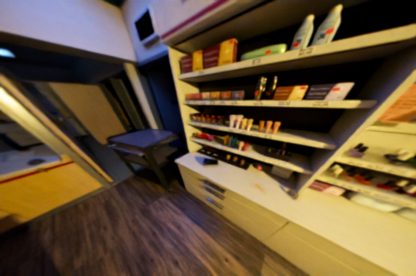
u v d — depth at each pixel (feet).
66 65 9.973
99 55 3.417
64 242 3.185
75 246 3.094
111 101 9.217
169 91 5.708
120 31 3.422
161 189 5.019
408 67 0.921
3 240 3.249
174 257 2.854
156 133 4.580
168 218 3.792
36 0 2.317
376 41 0.918
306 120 2.001
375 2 1.140
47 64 9.634
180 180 5.561
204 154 3.663
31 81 9.690
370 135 1.643
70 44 2.816
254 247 3.026
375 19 1.185
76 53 3.251
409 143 1.477
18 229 3.473
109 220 3.752
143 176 5.174
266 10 1.269
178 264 2.732
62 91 7.463
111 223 3.660
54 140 3.342
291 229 1.918
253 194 2.150
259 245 3.066
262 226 2.462
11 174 2.727
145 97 5.067
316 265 2.044
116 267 2.696
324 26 1.063
